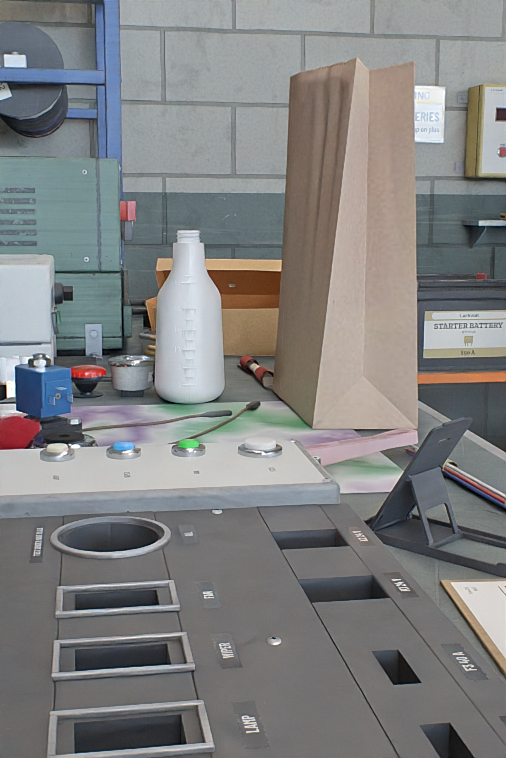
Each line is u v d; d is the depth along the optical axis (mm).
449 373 2606
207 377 1166
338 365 1046
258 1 2890
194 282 1155
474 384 3189
